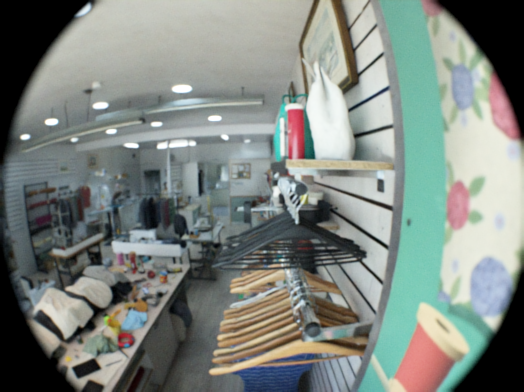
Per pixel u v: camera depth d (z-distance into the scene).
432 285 0.207
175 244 3.396
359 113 0.687
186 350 2.186
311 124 0.581
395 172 0.307
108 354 1.033
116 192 6.677
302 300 0.468
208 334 2.526
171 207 5.497
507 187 0.107
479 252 0.139
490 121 0.117
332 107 0.536
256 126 4.938
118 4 0.679
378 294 0.571
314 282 0.858
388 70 0.282
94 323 1.308
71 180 4.806
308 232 0.583
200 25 1.108
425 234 0.232
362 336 0.571
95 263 3.640
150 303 1.760
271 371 1.136
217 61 1.708
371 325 0.391
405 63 0.230
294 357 1.125
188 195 6.789
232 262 0.627
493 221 0.124
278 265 0.940
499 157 0.113
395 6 0.202
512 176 0.100
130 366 1.235
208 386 1.684
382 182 0.569
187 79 2.060
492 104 0.109
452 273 0.175
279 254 0.689
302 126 0.746
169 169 5.748
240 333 0.601
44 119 2.067
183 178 6.711
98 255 3.877
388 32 0.249
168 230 5.987
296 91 1.905
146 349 1.460
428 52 0.177
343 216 0.900
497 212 0.119
